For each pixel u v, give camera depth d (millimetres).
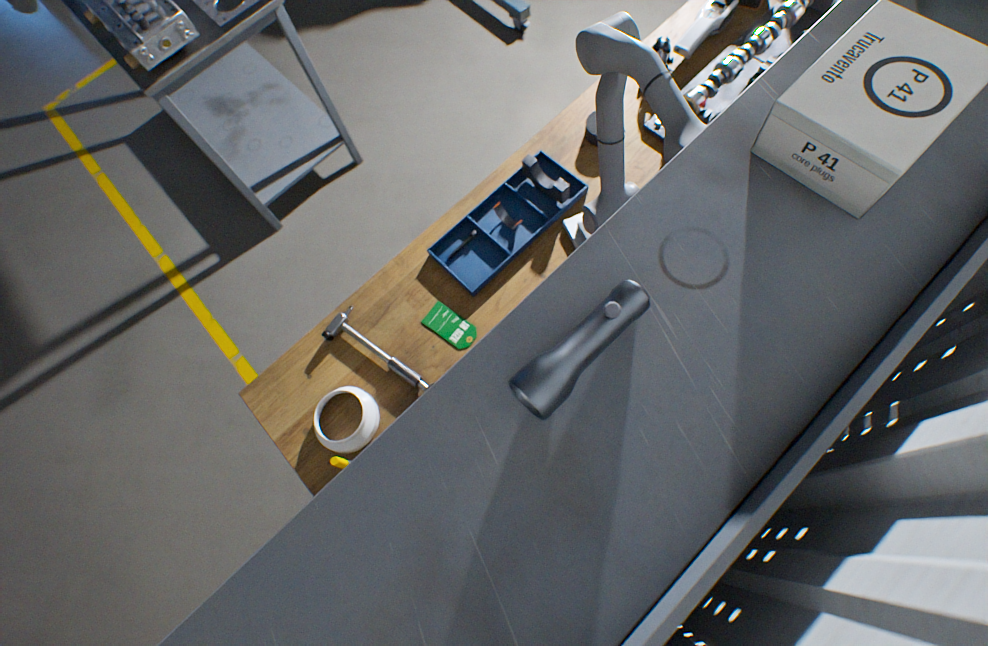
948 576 218
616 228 453
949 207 424
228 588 381
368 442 1074
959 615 196
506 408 406
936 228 418
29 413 2209
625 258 441
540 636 346
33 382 2263
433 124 2534
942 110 390
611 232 452
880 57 414
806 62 495
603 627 344
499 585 360
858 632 253
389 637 357
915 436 309
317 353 1166
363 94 2664
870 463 338
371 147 2527
